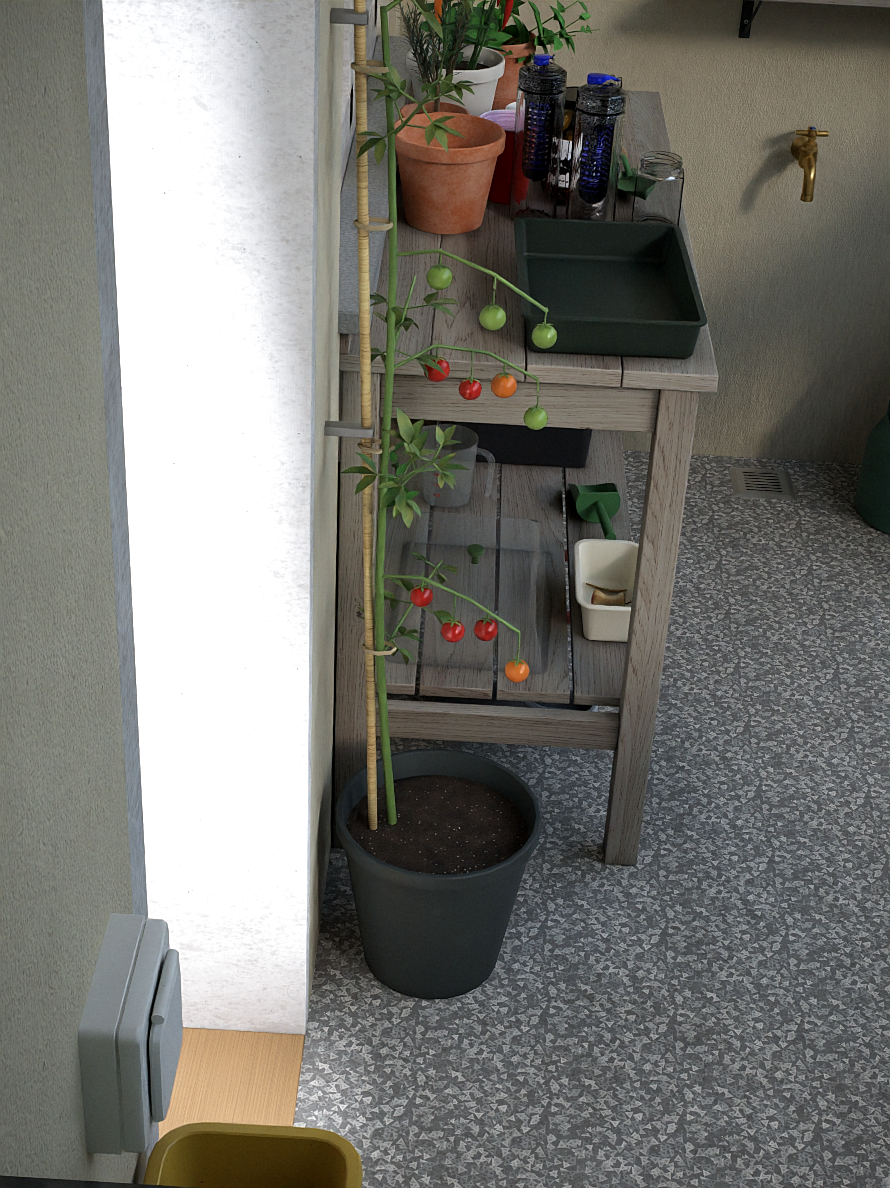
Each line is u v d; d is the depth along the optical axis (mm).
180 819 2230
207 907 2302
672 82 3435
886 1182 2253
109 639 862
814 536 3575
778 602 3366
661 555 2446
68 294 731
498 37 3020
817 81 3423
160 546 2028
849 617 3334
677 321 2299
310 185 1804
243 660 2103
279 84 1752
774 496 3698
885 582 3442
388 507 3052
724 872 2726
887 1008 2504
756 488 3719
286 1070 2355
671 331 2307
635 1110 2332
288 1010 2390
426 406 2357
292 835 2236
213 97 1761
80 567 786
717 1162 2267
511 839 2433
